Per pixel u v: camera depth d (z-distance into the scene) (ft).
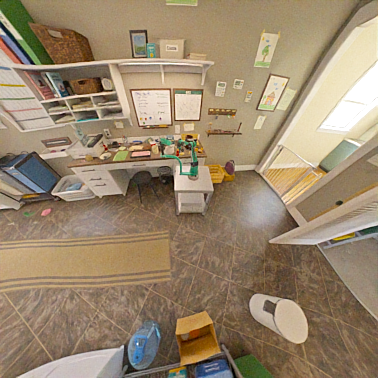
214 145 6.216
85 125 4.320
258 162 7.818
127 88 3.686
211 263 4.144
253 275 3.883
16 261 3.523
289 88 4.315
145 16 2.435
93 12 2.246
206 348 2.224
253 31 2.901
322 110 5.217
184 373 1.922
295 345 2.583
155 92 3.921
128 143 5.180
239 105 4.727
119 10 2.289
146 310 3.132
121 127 4.698
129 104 4.094
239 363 2.281
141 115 4.457
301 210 5.182
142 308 3.158
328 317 2.948
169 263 4.082
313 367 2.352
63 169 5.699
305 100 4.354
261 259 4.255
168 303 3.294
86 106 3.274
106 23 2.400
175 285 3.638
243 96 4.452
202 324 2.379
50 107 3.156
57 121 3.313
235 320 3.034
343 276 3.707
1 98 2.936
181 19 2.578
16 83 2.823
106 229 4.810
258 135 6.076
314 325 2.842
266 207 5.990
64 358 2.110
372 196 1.808
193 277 3.821
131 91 3.745
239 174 7.802
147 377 2.186
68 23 2.293
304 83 4.175
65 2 2.124
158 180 7.058
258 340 2.692
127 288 3.481
